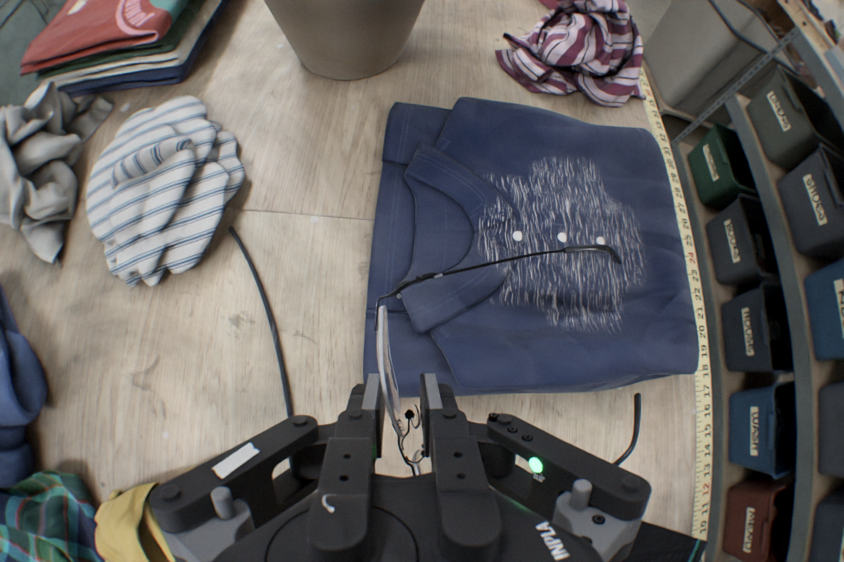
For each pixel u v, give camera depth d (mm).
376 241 339
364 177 365
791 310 944
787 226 1010
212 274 305
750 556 844
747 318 1176
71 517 184
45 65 246
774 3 2183
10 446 169
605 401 336
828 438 719
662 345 314
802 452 779
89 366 247
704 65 1339
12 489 152
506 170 380
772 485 939
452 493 68
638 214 388
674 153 1645
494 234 356
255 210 333
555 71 437
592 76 435
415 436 296
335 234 340
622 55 386
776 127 1036
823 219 848
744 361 1162
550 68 418
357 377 303
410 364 290
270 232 328
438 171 359
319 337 308
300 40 323
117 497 188
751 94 1431
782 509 1067
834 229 803
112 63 301
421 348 306
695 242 1487
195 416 262
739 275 1252
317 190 351
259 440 90
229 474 72
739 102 1204
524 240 357
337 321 315
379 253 336
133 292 281
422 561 56
